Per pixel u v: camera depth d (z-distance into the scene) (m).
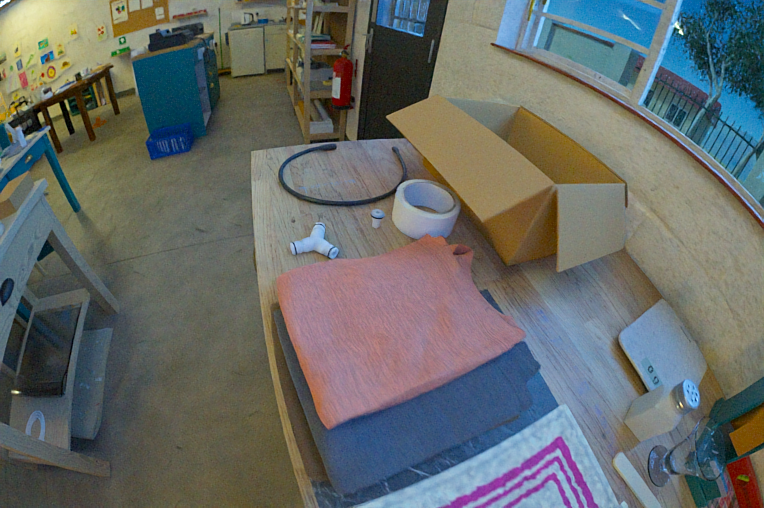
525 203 0.358
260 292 0.338
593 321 0.367
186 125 2.263
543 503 0.200
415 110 0.469
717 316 0.315
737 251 0.271
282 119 2.806
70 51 2.394
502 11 0.635
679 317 0.400
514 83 0.701
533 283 0.403
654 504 0.176
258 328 1.246
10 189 0.459
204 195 1.829
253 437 0.931
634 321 0.353
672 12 0.270
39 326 0.782
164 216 1.646
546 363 0.315
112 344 1.030
